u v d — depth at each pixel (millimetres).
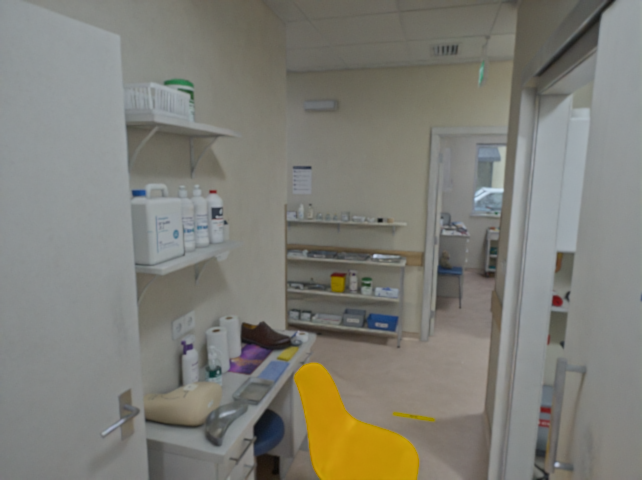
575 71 1403
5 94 869
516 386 2045
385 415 2938
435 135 3900
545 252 1915
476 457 2512
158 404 1531
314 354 3909
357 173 4168
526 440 2073
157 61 1572
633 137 784
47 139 956
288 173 4367
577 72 1417
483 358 3864
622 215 812
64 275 1019
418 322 4236
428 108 3891
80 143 1031
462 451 2565
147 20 1507
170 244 1471
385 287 4273
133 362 1239
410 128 3963
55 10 1149
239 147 2258
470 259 7192
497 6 2502
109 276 1139
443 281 5750
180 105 1435
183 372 1765
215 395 1622
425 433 2739
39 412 986
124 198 1165
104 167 1099
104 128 1090
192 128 1489
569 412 1046
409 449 1908
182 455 1431
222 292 2162
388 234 4179
